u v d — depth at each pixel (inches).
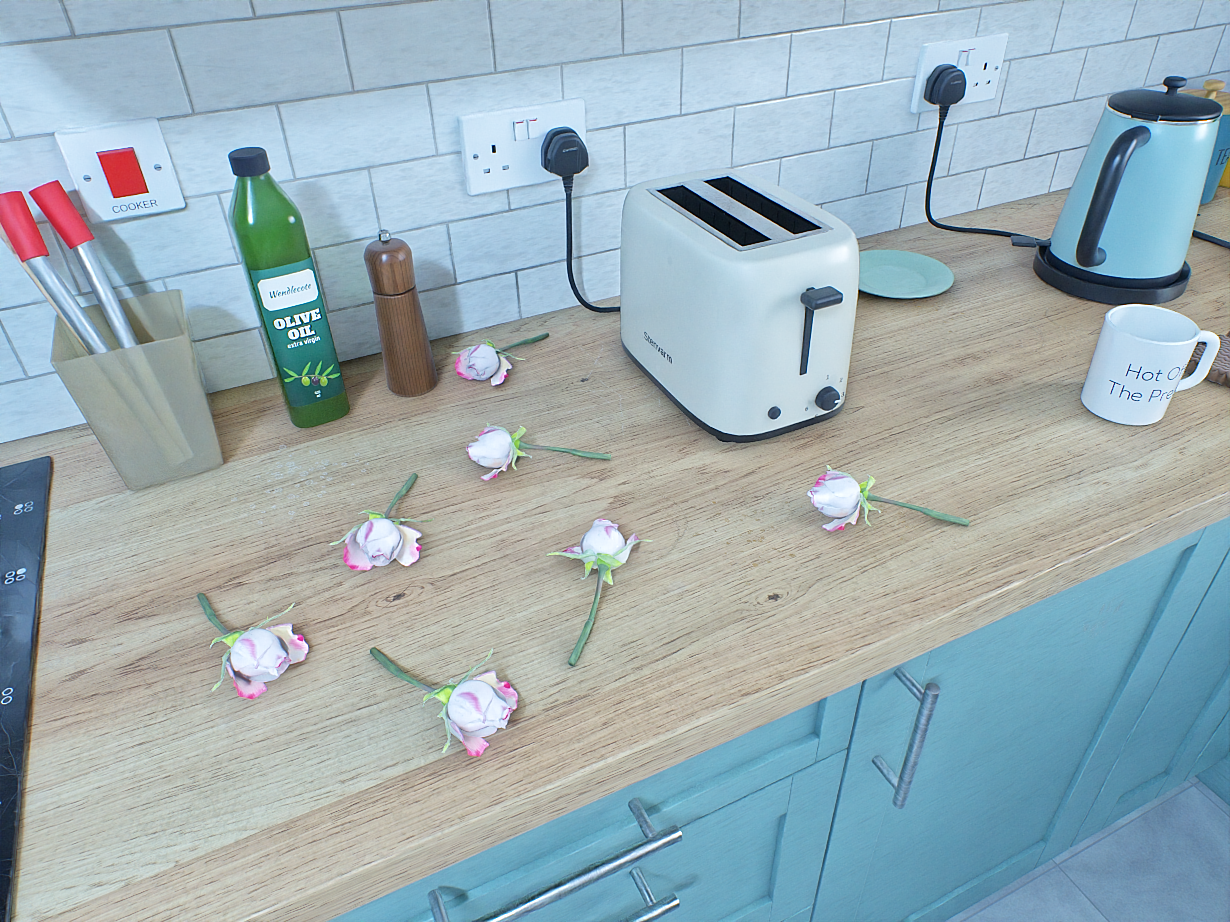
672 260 32.51
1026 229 49.89
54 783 22.58
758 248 30.42
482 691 22.82
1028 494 30.84
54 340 34.12
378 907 24.21
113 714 24.29
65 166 31.21
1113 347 32.90
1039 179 53.48
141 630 26.82
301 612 27.23
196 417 36.45
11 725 23.80
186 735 23.66
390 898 24.23
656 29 37.96
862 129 45.64
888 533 29.40
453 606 27.25
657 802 27.82
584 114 38.25
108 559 29.48
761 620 26.41
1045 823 47.30
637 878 28.55
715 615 26.63
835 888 37.89
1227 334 38.65
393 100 34.83
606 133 39.53
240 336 37.22
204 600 27.41
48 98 29.95
